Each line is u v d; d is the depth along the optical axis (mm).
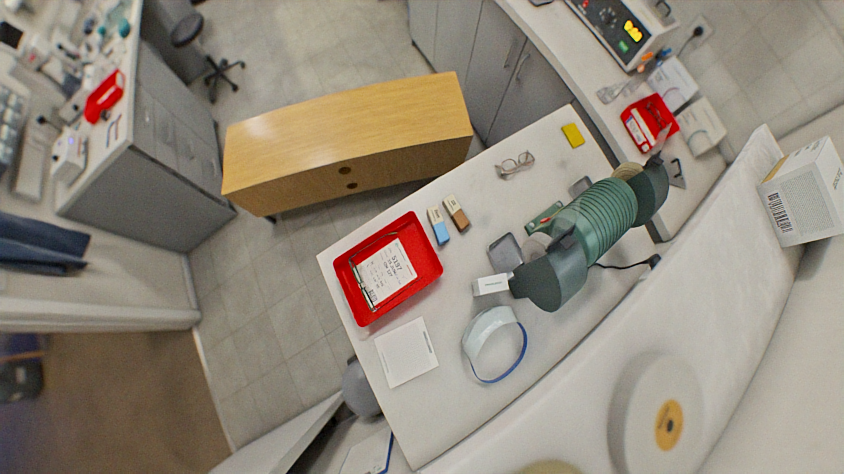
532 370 587
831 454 79
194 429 1309
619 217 432
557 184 690
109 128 754
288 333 1460
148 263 1186
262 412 1356
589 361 196
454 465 183
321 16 2026
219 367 1403
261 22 2039
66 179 671
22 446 1119
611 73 796
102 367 1355
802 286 193
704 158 731
